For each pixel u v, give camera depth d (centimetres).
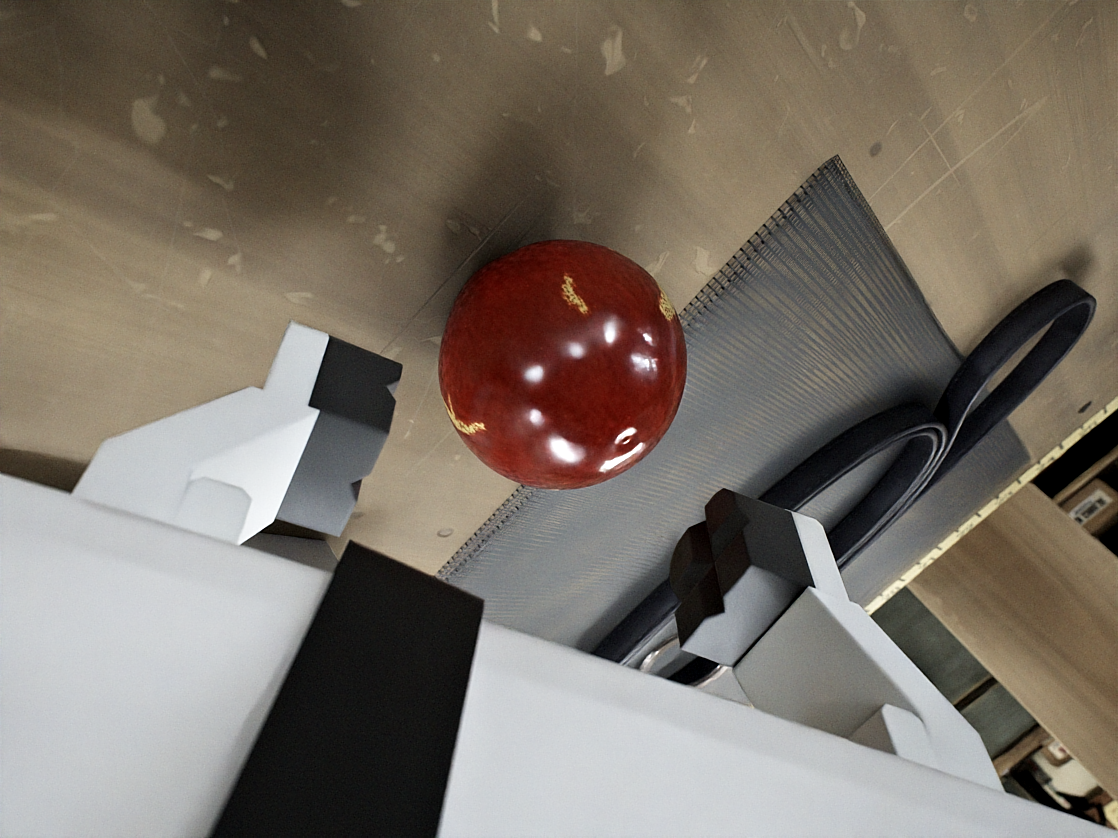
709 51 15.2
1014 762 315.5
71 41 10.1
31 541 6.9
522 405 13.8
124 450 8.9
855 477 34.4
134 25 10.3
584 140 15.1
